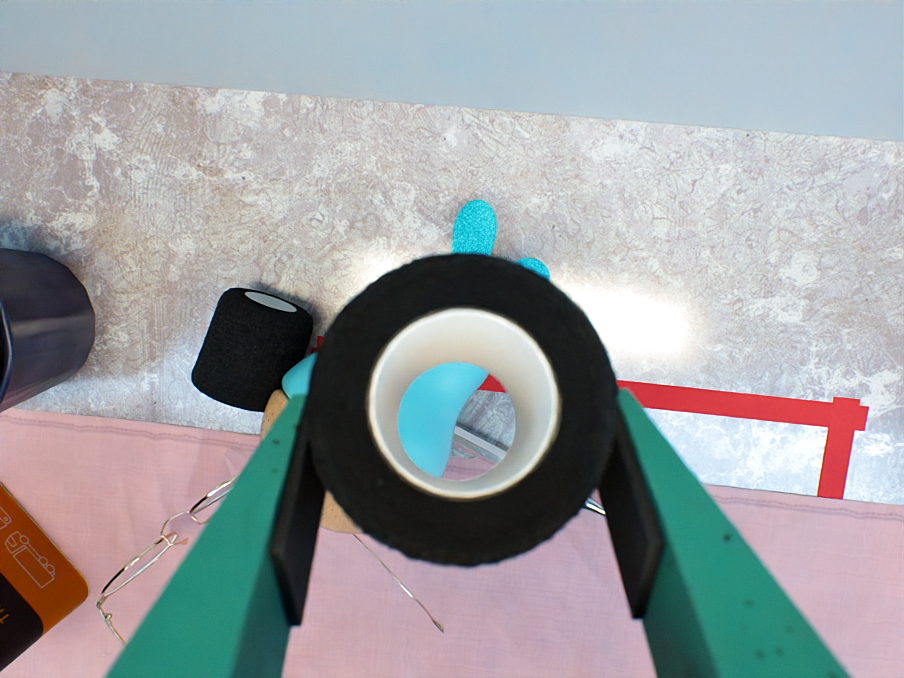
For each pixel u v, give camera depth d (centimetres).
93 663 39.2
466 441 34.5
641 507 9.3
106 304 36.1
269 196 34.6
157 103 34.3
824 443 34.4
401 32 21.9
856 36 18.6
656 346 34.3
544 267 30.3
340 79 29.5
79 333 34.6
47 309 31.9
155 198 35.0
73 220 35.5
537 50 22.6
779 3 16.8
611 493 10.9
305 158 34.2
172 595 8.0
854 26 17.9
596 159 33.1
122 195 35.1
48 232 35.7
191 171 34.7
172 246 35.3
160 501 37.4
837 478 34.5
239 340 30.8
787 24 18.2
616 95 27.9
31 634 33.8
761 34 19.1
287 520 9.2
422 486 9.1
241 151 34.4
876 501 34.6
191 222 35.1
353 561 37.1
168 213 35.1
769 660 7.3
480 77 26.9
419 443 28.2
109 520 37.8
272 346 31.2
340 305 35.2
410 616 37.3
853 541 34.9
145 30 24.5
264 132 34.1
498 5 18.7
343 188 34.3
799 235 33.0
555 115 33.0
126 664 7.3
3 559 35.0
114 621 38.7
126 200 35.2
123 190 35.1
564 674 37.2
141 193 35.1
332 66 27.3
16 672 39.7
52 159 35.1
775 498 34.9
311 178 34.3
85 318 35.1
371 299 9.5
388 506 9.0
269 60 27.2
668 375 34.4
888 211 32.5
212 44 25.6
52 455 37.5
